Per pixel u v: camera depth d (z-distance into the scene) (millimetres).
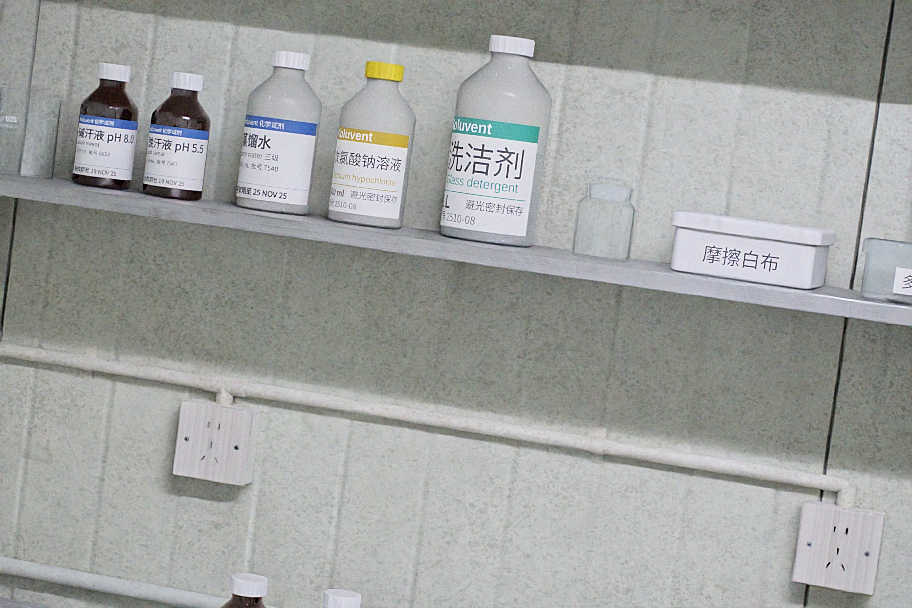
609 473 2347
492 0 2357
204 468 2423
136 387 2475
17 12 2491
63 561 2506
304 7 2408
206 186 2445
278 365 2433
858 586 2254
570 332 2351
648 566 2341
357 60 2396
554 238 2351
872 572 2250
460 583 2393
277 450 2438
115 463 2485
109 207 2238
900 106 2257
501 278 2367
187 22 2442
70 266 2488
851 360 2280
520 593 2377
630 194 2329
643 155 2324
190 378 2441
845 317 2280
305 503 2432
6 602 2486
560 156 2345
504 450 2374
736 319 2307
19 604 2483
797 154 2284
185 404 2426
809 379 2291
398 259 2394
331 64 2403
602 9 2328
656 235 2324
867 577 2252
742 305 2305
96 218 2478
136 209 2231
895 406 2271
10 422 2515
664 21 2313
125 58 2461
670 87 2314
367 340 2407
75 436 2496
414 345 2394
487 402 2377
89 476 2494
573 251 2316
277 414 2436
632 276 2110
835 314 2065
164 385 2467
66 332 2493
